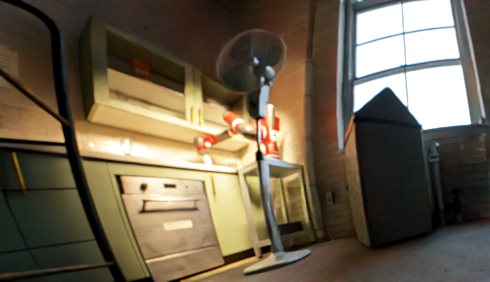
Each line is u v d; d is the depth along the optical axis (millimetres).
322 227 1352
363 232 768
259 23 777
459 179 1386
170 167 422
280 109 1112
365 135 627
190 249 559
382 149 693
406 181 799
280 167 1064
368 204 682
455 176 1379
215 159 901
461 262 441
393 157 736
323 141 1246
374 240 716
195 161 722
